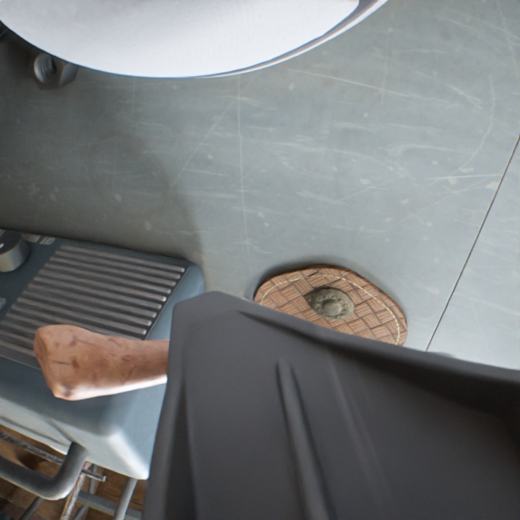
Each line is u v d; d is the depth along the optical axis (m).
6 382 0.185
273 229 0.251
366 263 0.265
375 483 0.060
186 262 0.268
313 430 0.066
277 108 0.181
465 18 0.130
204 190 0.229
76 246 0.253
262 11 0.064
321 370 0.073
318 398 0.070
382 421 0.067
